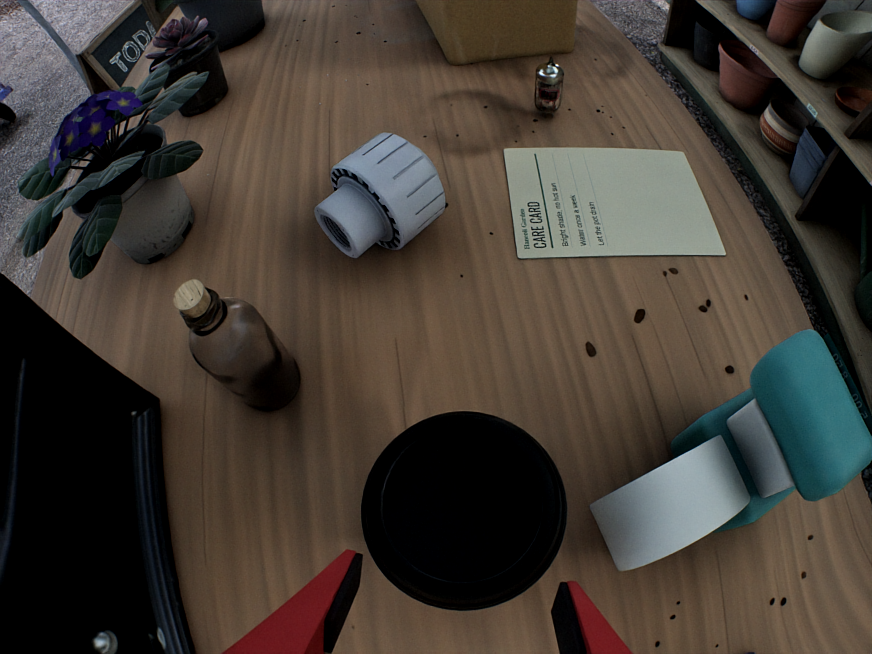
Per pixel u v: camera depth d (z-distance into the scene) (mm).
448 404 267
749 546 212
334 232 298
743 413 182
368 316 296
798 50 1173
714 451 173
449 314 292
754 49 1180
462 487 143
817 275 1222
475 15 367
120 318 314
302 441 263
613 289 291
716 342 269
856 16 1012
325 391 276
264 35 493
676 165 336
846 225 1287
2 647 121
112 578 187
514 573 129
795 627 183
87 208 269
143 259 326
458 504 141
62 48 2001
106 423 251
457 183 341
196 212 354
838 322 1141
